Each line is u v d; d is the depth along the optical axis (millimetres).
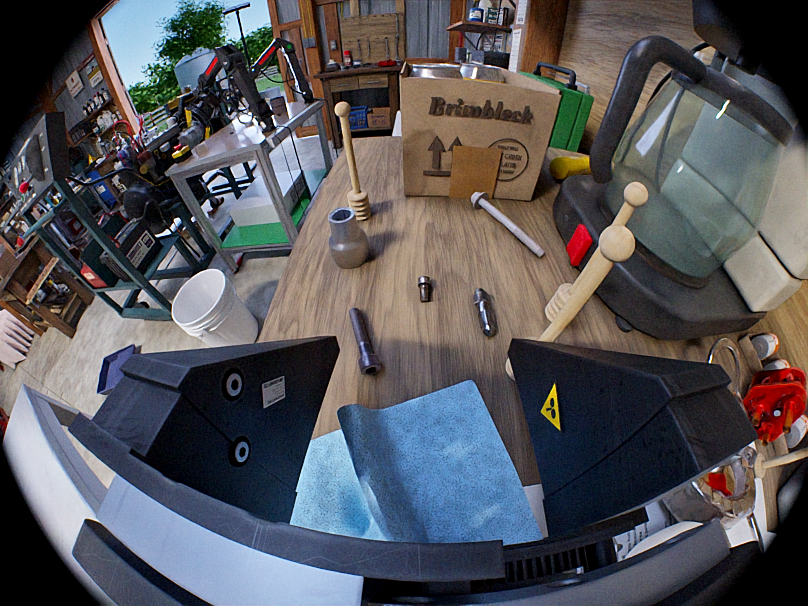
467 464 119
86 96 1242
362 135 2770
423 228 231
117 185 2315
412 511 99
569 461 59
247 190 1378
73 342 1094
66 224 2017
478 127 197
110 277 810
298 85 1079
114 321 1228
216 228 1761
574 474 55
